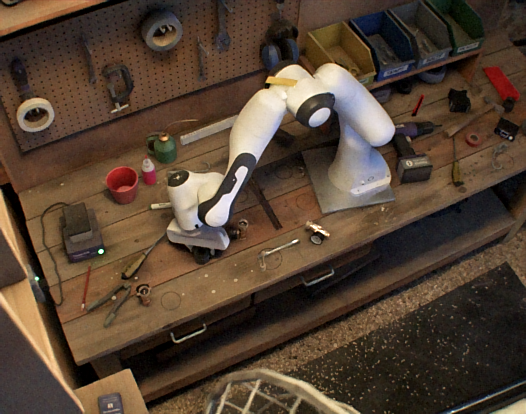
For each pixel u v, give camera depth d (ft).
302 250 6.937
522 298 9.956
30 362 2.081
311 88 5.539
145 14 5.981
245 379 1.719
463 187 7.475
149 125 7.401
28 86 5.844
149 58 6.466
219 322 8.382
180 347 8.333
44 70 5.925
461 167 7.640
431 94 8.289
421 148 7.774
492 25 9.024
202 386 9.052
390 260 9.387
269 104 5.495
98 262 6.767
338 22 7.477
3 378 2.083
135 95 6.797
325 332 9.575
